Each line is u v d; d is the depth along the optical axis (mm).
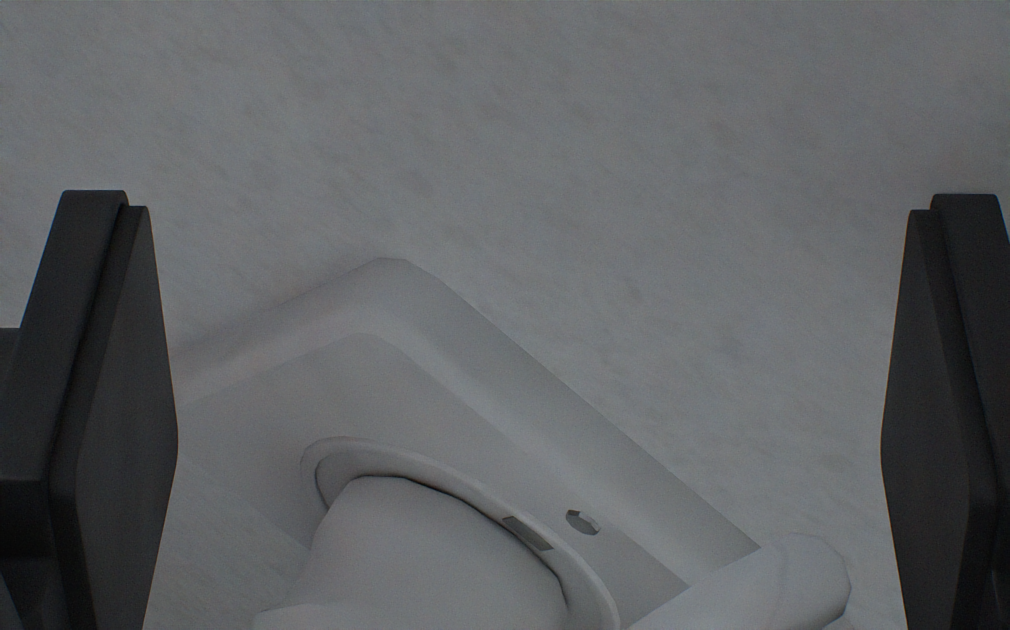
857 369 232
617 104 215
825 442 248
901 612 273
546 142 227
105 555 178
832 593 133
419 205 251
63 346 176
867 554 265
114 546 181
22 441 167
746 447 259
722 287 232
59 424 170
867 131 199
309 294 282
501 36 215
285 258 279
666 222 228
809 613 131
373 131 242
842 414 241
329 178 256
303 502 319
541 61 215
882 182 204
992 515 164
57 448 168
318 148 252
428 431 277
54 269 184
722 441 260
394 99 235
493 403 264
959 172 197
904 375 195
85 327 179
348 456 297
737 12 194
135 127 270
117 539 182
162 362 203
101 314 181
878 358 228
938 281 182
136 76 260
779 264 223
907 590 192
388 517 288
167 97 260
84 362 176
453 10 216
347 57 233
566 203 234
